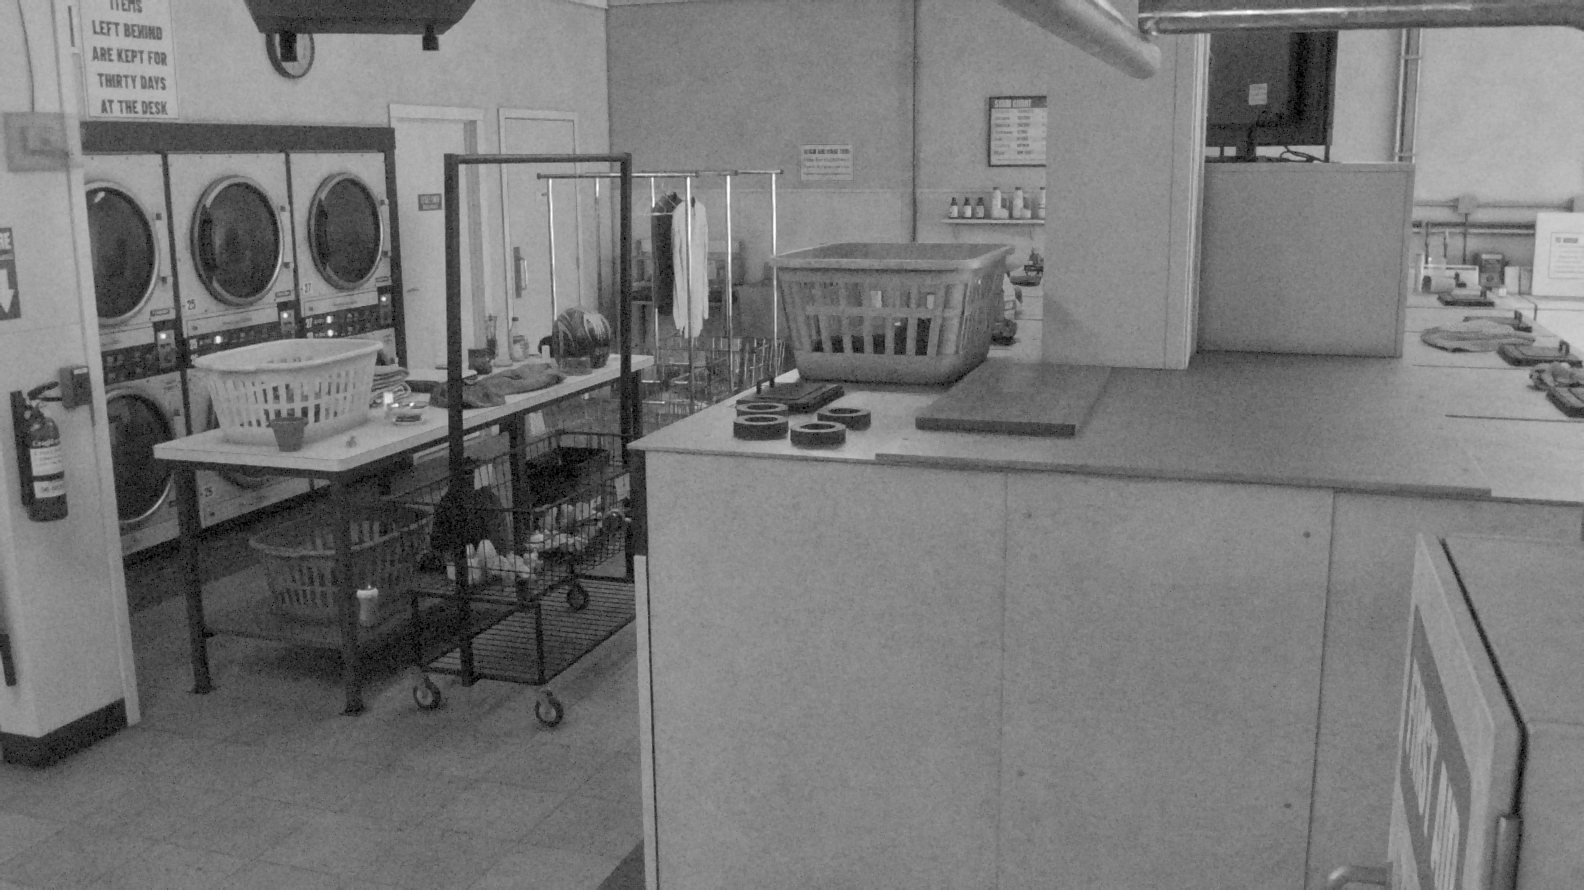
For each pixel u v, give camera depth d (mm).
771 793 2497
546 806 3928
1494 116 8687
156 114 6253
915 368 3044
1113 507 2203
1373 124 8919
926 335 3125
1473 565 729
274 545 4972
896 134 9905
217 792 4019
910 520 2317
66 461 4207
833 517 2359
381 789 4039
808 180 10166
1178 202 3062
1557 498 2003
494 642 5275
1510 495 2024
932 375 3043
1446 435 2389
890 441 2383
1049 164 3137
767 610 2430
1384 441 2344
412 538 5048
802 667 2430
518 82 9276
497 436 9210
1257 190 3336
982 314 3260
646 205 10604
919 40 9728
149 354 6279
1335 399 2750
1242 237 3367
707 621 2471
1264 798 2214
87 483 4290
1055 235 3163
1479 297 4604
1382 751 2146
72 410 4218
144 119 6186
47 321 4110
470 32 8686
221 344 6720
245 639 5321
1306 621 2142
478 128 8816
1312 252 3323
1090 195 3122
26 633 4095
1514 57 8587
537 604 4409
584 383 5912
